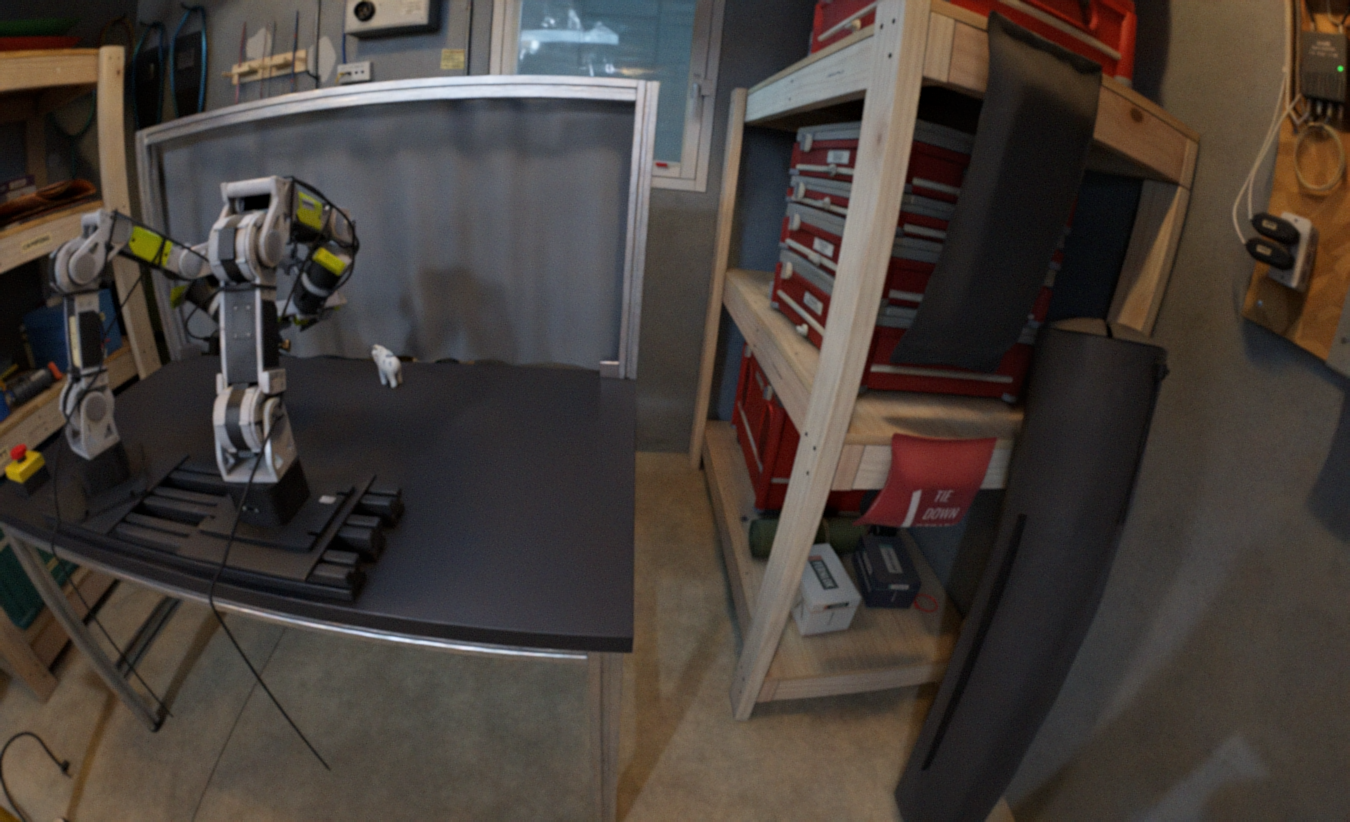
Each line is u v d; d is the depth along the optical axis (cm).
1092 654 78.3
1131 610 71.0
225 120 75.4
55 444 60.9
